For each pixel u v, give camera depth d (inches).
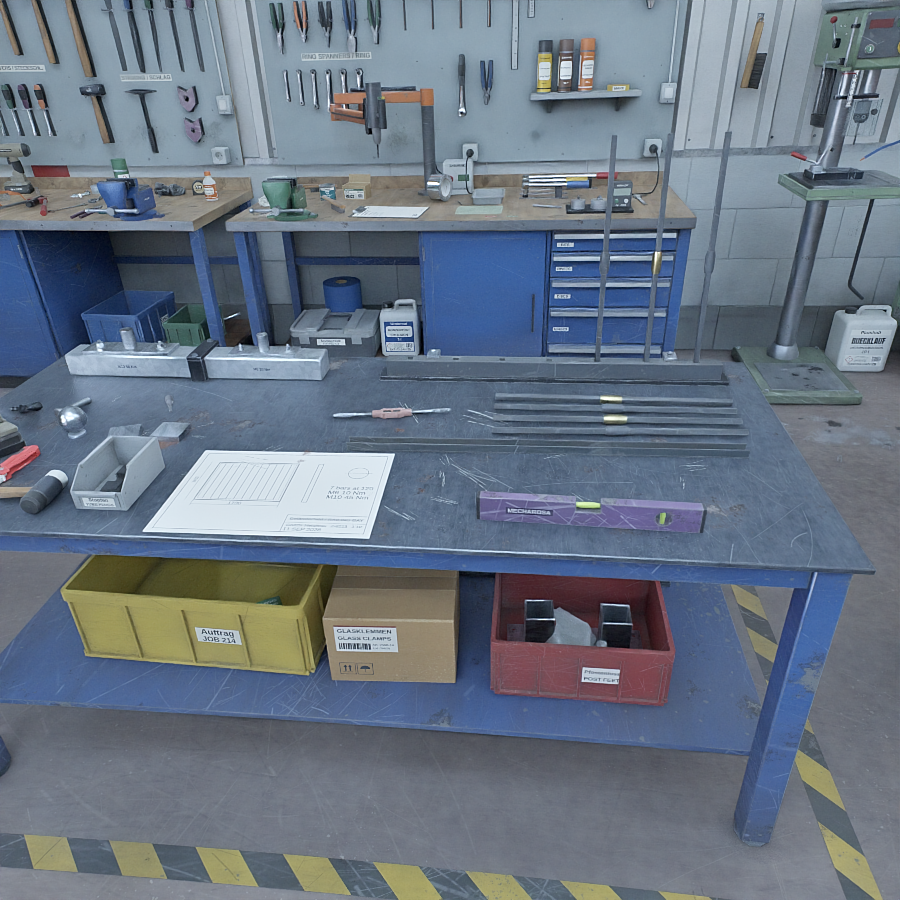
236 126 143.25
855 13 110.40
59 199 143.63
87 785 68.64
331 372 75.33
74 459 60.89
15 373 144.69
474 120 137.78
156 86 141.33
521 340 129.10
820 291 147.53
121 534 51.27
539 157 139.77
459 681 66.95
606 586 71.75
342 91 137.88
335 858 61.64
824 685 76.10
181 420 66.63
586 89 130.28
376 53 134.05
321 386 72.32
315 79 137.39
